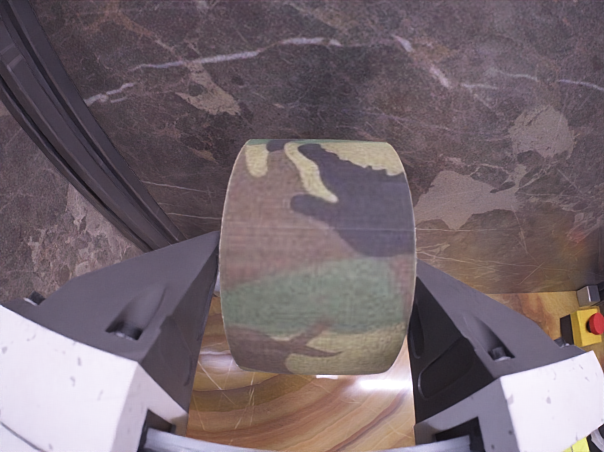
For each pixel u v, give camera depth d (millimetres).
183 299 57
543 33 81
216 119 170
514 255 281
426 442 55
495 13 84
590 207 179
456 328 58
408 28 104
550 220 210
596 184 153
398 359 374
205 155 202
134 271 61
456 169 181
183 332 57
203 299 76
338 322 78
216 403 353
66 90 132
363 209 80
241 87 147
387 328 78
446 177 190
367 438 315
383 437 313
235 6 103
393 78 130
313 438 321
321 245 77
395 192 82
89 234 213
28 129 125
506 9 80
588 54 77
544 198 186
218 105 159
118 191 209
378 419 329
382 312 77
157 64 132
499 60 104
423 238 272
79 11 91
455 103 135
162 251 74
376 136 169
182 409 54
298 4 101
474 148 161
